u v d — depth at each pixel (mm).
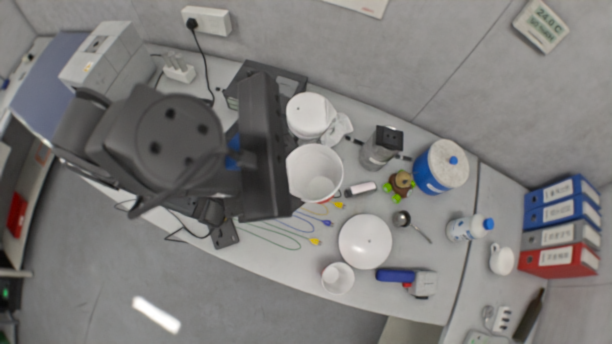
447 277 664
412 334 1149
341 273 627
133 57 654
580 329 353
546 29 268
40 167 1226
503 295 649
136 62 680
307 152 340
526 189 794
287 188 192
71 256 1227
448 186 632
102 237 1314
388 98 763
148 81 798
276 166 183
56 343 940
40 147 1275
